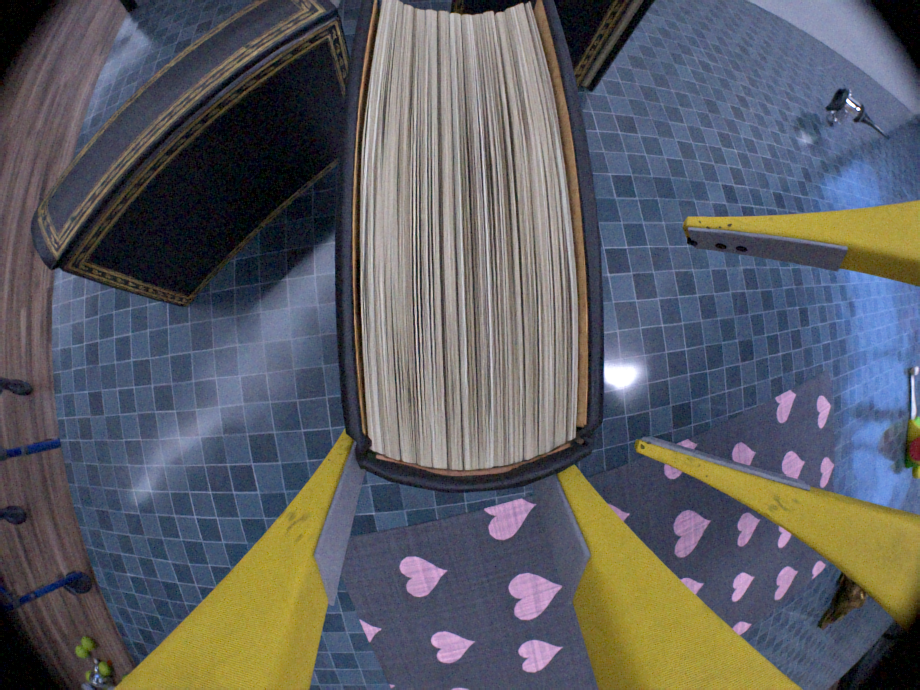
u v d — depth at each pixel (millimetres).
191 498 248
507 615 265
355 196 82
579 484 83
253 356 261
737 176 316
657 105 311
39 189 918
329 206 274
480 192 83
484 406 80
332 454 91
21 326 885
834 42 370
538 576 270
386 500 264
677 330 295
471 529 268
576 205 84
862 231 66
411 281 80
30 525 824
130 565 233
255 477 255
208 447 253
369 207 81
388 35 86
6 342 867
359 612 254
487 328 81
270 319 264
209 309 260
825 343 318
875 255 65
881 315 339
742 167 318
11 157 890
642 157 303
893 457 332
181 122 134
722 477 84
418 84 85
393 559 260
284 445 260
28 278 900
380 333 79
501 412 82
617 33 222
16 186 896
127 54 259
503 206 84
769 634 292
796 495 69
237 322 261
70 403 237
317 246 271
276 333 264
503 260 84
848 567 53
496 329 83
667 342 293
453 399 81
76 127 951
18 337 880
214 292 261
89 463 236
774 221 86
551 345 83
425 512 266
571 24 201
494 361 83
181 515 245
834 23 322
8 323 873
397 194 84
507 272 84
